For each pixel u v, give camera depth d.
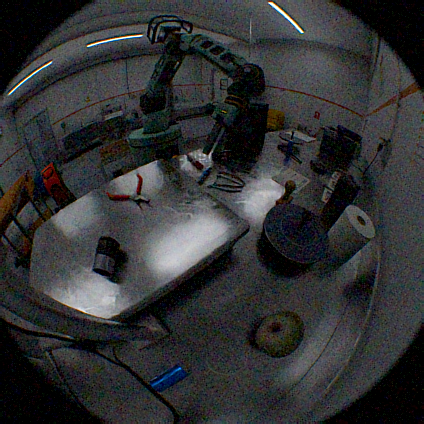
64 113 2.390
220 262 0.274
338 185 0.298
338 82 1.786
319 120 2.873
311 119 3.043
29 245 0.556
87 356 0.097
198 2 0.665
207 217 0.257
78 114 2.832
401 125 0.180
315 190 0.450
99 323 0.069
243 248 0.297
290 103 3.240
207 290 0.234
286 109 3.451
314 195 0.429
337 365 0.064
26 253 0.492
